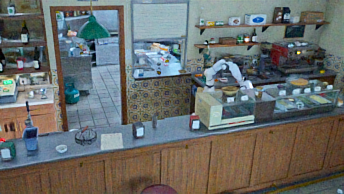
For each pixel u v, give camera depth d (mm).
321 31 6310
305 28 6142
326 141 4058
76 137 3139
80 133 3216
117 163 3073
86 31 2625
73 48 7096
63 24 6807
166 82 5514
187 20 5186
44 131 4550
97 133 3226
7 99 4256
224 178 3661
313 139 3955
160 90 5531
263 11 5670
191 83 5506
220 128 3406
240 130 3415
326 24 6177
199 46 5270
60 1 4451
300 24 5797
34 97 4489
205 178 3559
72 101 6423
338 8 5878
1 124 4301
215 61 5705
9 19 4303
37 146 2964
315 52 5756
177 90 5651
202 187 3591
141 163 3173
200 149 3374
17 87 4655
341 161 4327
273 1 5666
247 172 3758
